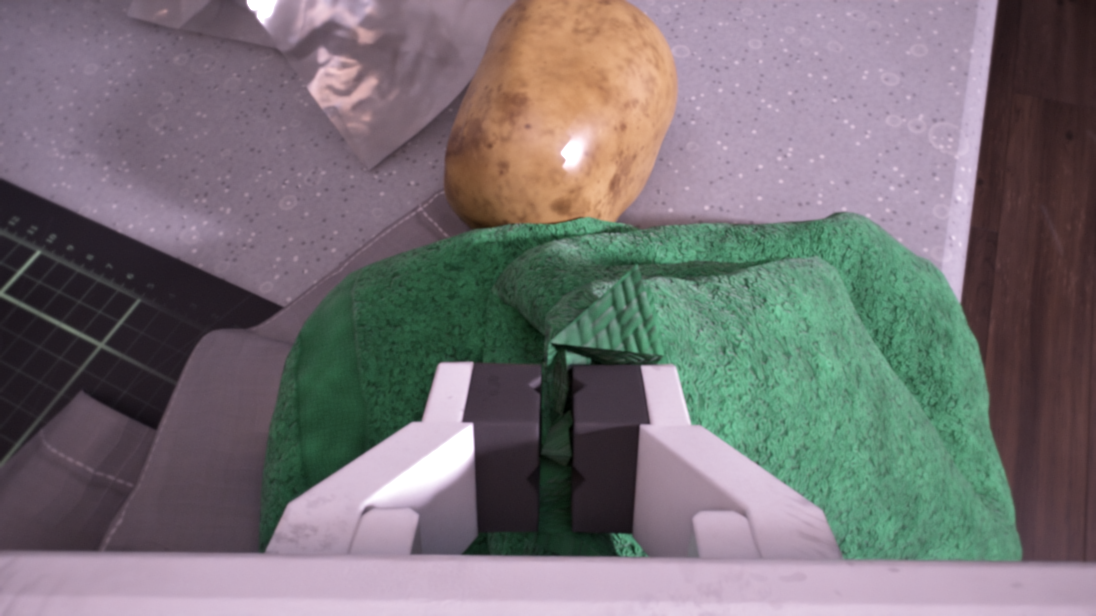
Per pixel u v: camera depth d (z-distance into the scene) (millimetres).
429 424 95
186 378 240
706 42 332
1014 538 224
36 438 244
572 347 108
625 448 97
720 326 152
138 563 63
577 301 120
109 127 326
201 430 231
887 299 243
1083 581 62
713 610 58
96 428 229
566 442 103
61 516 224
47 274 287
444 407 98
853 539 172
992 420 1166
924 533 185
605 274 205
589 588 60
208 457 228
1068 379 1191
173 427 233
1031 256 1298
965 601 59
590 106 233
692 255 236
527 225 235
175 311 277
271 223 298
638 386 103
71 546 225
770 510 80
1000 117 1444
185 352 268
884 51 324
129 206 305
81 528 226
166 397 260
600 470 99
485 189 233
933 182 291
